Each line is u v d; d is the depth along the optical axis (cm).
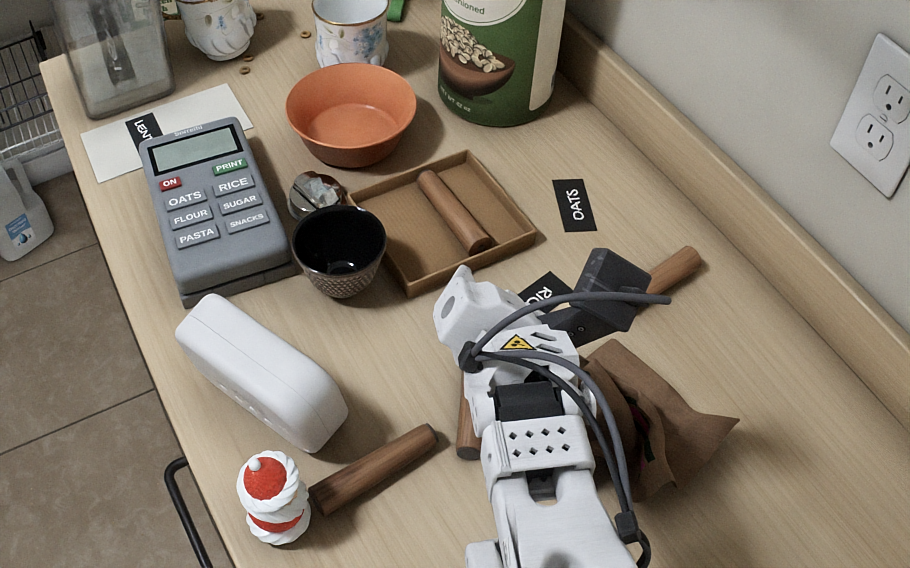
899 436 68.4
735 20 72.1
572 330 49.0
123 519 153.2
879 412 69.9
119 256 76.9
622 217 83.3
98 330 180.6
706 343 74.0
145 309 73.2
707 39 76.3
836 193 69.2
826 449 67.4
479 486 64.3
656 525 62.8
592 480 41.2
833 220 70.6
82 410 167.6
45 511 152.6
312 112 88.6
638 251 80.5
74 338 178.8
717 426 65.0
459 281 51.7
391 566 59.8
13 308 182.8
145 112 89.7
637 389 65.6
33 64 170.8
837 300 71.3
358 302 75.0
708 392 70.7
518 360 43.9
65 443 162.4
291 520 56.8
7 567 144.4
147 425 166.6
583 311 47.1
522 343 47.8
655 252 80.6
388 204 82.2
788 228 74.0
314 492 60.6
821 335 74.7
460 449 64.5
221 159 79.7
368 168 85.8
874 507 64.0
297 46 98.5
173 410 66.9
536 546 38.4
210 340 61.0
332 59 90.3
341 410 63.0
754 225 77.8
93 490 156.4
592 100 93.8
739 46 73.0
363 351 71.7
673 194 85.8
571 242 80.8
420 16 103.5
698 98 80.6
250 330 61.3
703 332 74.8
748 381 71.6
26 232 189.6
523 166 87.2
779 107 71.5
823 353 73.8
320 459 65.1
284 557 59.7
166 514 154.6
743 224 79.1
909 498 64.6
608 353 72.1
